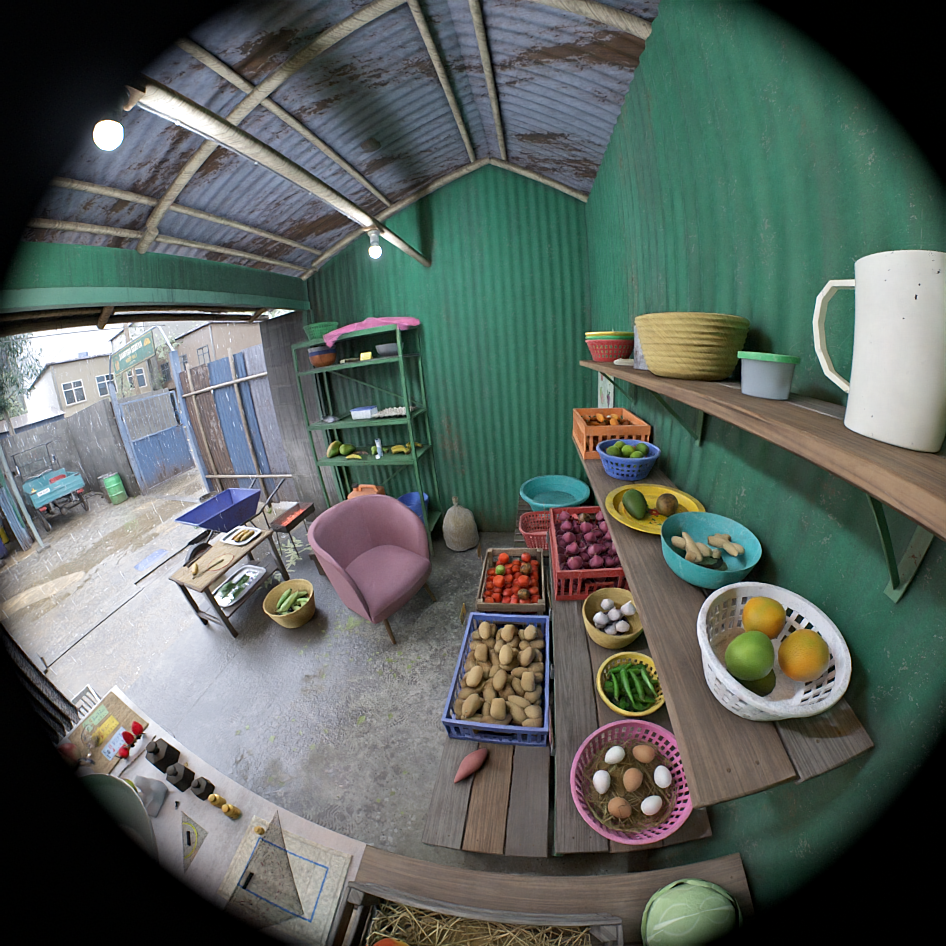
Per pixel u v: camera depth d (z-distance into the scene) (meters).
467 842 0.530
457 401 2.498
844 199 0.194
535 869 0.589
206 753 0.826
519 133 1.388
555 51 0.673
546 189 1.816
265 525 3.171
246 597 1.806
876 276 0.116
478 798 0.664
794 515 0.394
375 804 0.819
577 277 2.040
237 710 1.111
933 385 0.097
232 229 1.247
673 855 0.434
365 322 2.023
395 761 1.021
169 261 1.005
